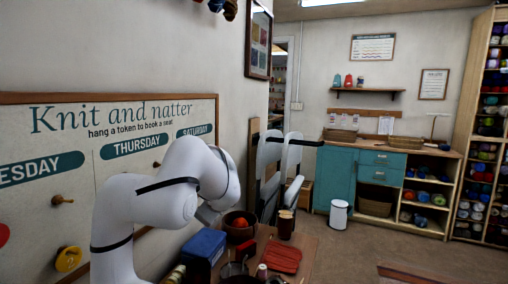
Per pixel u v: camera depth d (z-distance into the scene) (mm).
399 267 2002
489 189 2225
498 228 2281
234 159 1310
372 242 2339
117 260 419
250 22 1265
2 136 405
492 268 2032
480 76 2140
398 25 2627
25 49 437
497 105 2189
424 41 2561
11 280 435
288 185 2928
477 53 2230
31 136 442
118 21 601
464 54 2452
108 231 400
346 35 2833
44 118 458
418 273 1942
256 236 1075
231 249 981
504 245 2275
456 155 2215
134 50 653
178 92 834
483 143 2228
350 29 2808
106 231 399
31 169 447
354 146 2538
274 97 9654
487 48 2095
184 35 835
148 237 768
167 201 359
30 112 437
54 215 491
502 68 2074
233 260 918
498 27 2051
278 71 9438
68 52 503
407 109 2710
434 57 2548
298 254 954
